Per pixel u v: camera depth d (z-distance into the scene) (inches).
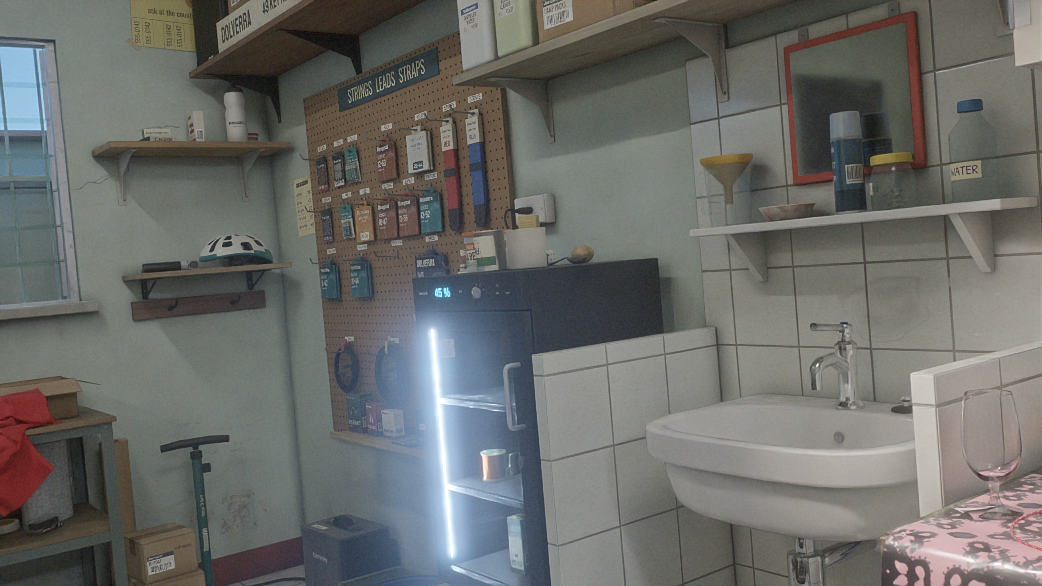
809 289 69.92
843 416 63.61
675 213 80.27
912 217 60.33
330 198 129.26
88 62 130.90
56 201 130.11
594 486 69.09
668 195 80.72
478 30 86.73
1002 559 35.94
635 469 71.54
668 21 71.11
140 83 134.97
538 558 72.62
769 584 75.35
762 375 74.07
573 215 90.76
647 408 72.43
